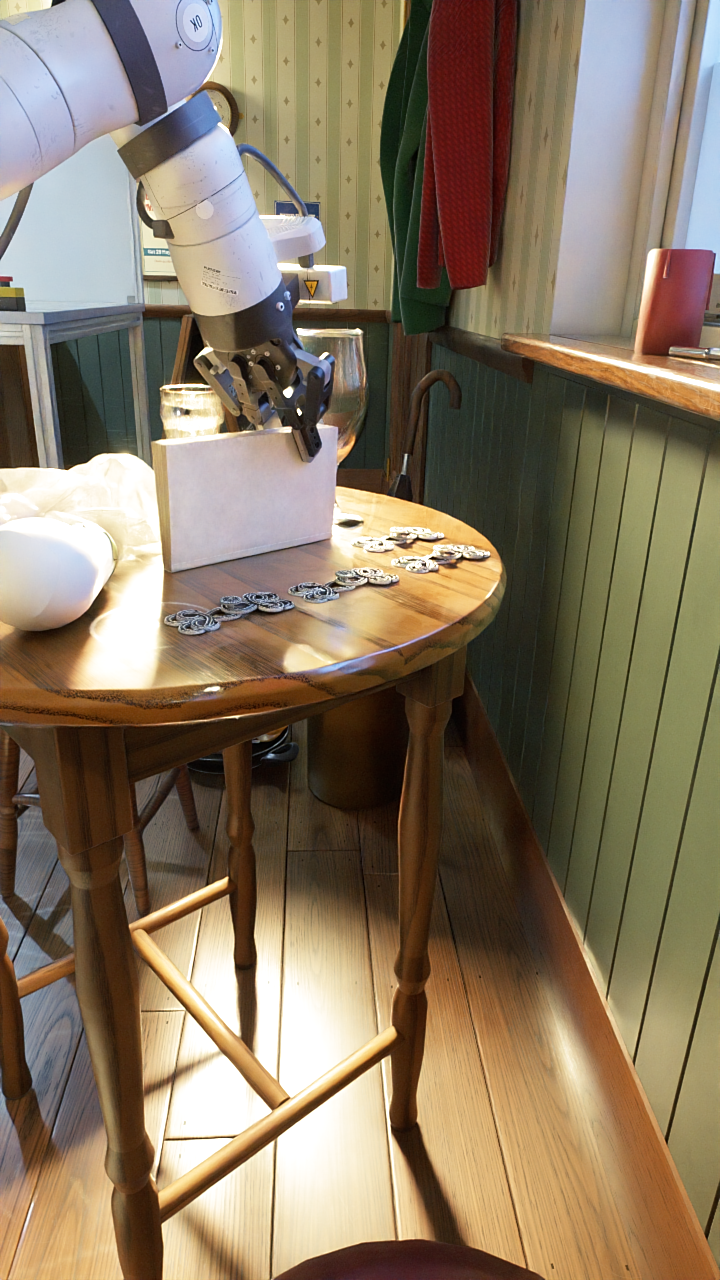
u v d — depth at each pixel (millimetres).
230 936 1340
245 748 1122
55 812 569
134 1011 657
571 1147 1022
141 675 513
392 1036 960
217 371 716
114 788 574
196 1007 992
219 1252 901
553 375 1269
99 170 3053
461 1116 1057
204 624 593
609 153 1193
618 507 1003
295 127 3522
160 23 475
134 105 492
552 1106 1073
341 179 3608
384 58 3445
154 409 3937
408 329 2160
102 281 3198
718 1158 759
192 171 546
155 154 540
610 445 1030
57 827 574
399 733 1642
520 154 1466
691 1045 818
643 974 929
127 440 3988
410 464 3006
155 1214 756
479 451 1819
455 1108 1067
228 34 3382
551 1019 1202
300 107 3495
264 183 3597
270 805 1681
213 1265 889
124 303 3151
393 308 2209
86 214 3107
